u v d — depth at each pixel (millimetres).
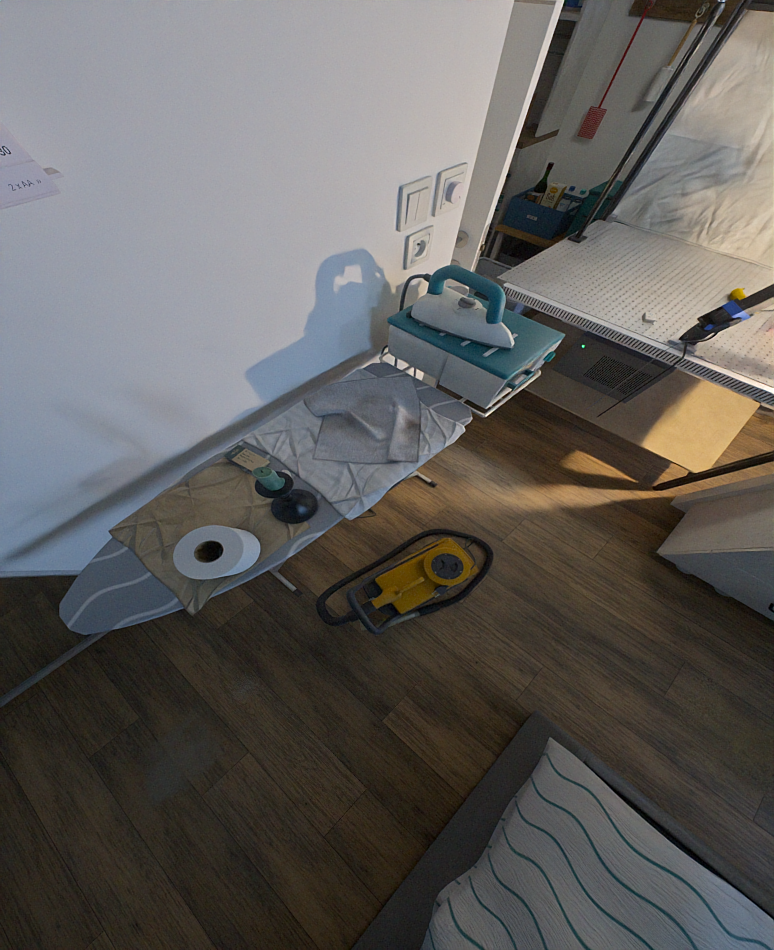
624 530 1513
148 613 554
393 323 742
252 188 416
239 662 1244
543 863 683
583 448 1736
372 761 1105
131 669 1230
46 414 465
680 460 1449
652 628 1311
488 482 1632
